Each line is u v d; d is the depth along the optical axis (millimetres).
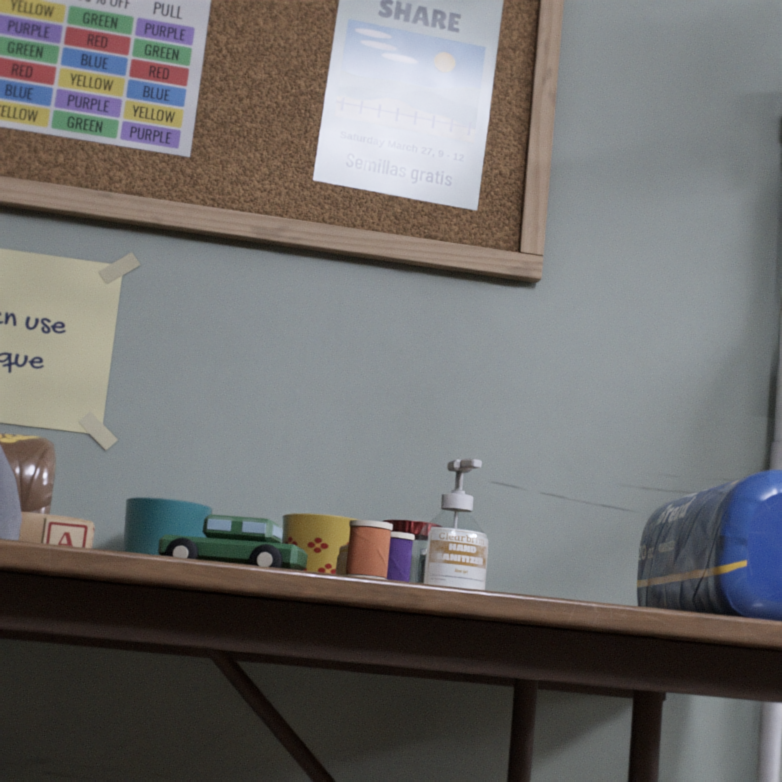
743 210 1984
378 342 1858
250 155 1850
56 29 1826
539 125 1923
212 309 1824
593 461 1889
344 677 1786
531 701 1637
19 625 1096
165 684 1744
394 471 1837
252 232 1827
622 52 1985
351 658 1140
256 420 1813
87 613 1107
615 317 1925
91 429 1771
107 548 1755
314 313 1848
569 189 1940
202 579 1077
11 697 1709
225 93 1856
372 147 1882
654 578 1393
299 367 1834
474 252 1879
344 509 1817
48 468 1428
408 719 1793
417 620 1154
